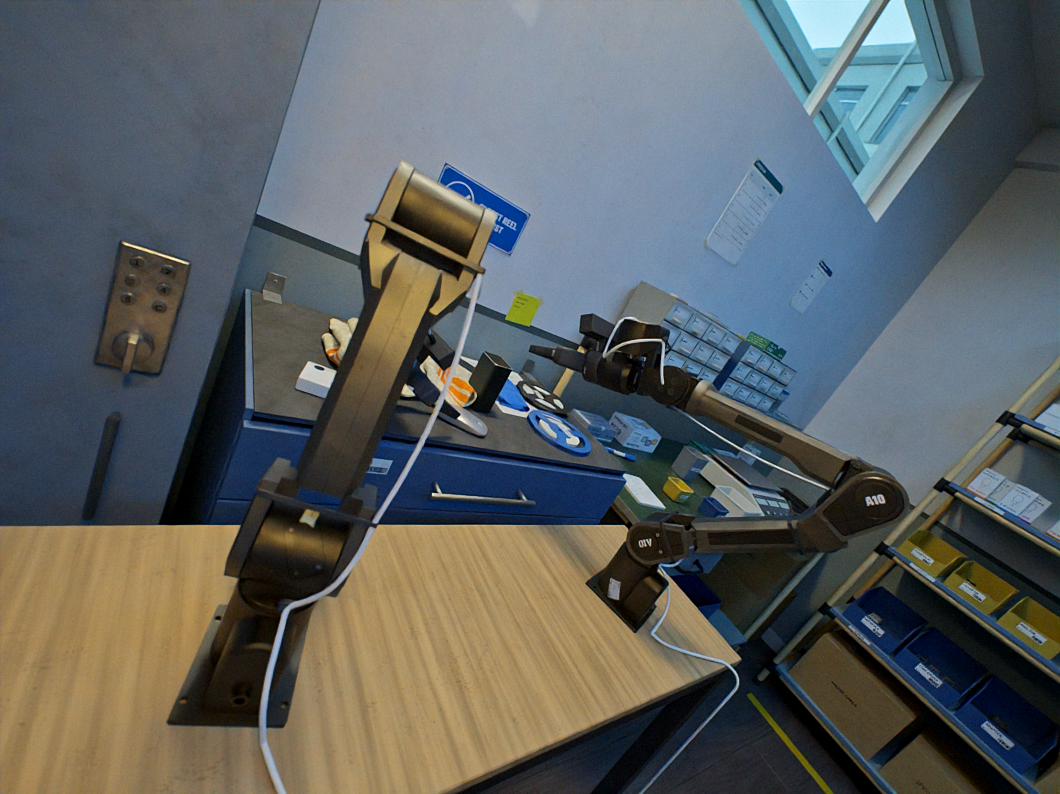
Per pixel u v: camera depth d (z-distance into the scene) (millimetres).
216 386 986
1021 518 1844
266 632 339
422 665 464
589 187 1238
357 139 937
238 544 322
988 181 2222
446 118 992
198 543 460
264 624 343
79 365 517
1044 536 1653
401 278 316
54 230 453
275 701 370
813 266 1913
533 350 827
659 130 1249
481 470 868
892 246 2122
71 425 544
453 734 420
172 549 442
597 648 607
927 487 2260
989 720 1674
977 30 1636
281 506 352
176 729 330
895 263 2216
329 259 1028
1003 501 1785
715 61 1222
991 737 1662
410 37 892
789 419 2564
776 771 1826
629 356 704
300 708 378
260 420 684
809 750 2029
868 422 2498
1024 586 1962
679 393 647
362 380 325
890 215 1983
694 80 1221
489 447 869
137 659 354
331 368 833
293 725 366
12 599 350
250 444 628
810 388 2486
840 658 2039
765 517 620
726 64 1241
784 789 1767
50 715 306
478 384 982
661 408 1930
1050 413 1735
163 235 493
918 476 2294
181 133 459
